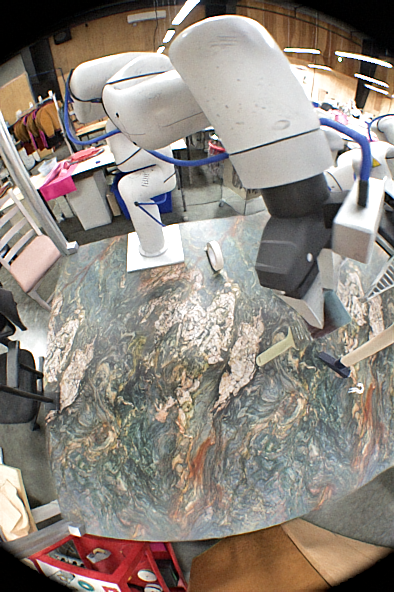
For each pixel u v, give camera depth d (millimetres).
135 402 550
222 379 576
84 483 417
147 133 141
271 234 149
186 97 123
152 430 511
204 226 876
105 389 568
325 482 394
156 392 564
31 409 812
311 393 537
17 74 2076
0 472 419
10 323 864
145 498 407
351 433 458
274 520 353
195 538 337
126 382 579
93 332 660
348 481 379
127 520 364
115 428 511
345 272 739
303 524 613
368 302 668
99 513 367
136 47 2988
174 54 72
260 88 77
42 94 2848
